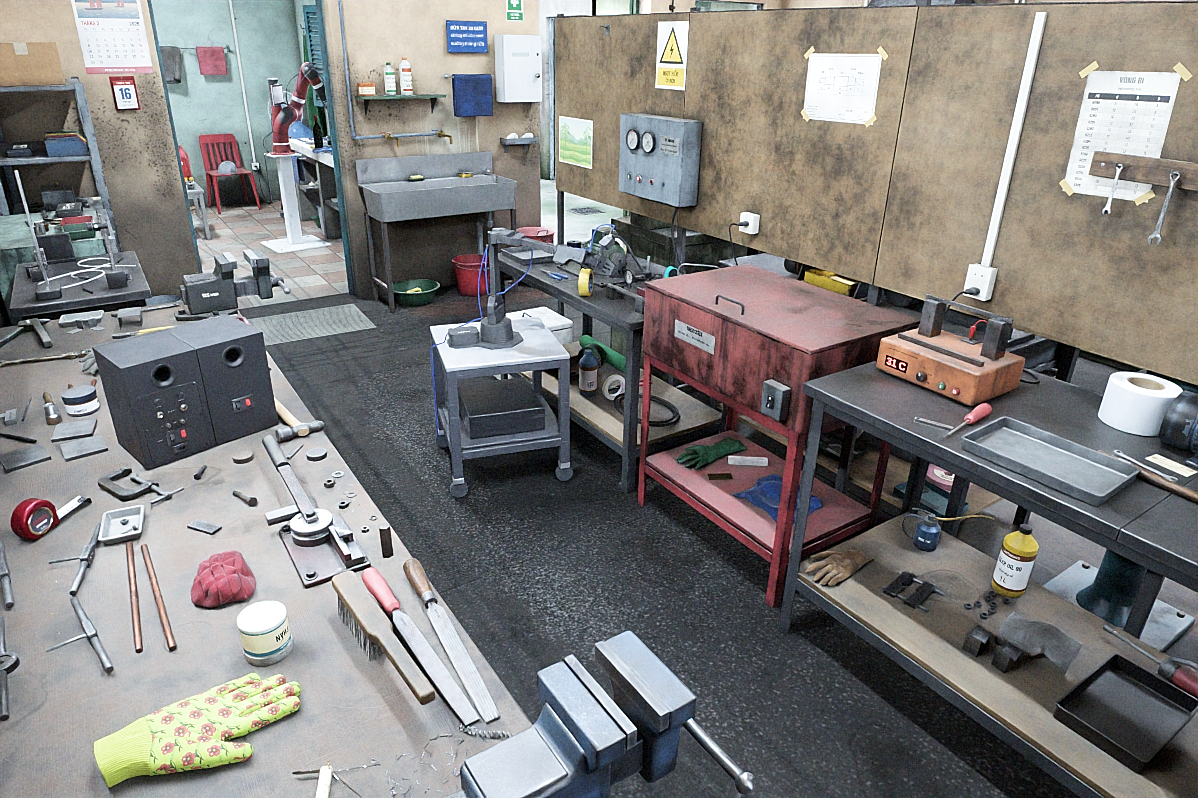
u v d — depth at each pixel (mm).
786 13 2606
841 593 2193
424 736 963
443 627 1129
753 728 2040
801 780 1894
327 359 4362
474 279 5426
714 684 2182
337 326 4857
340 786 894
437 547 2754
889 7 2283
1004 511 3035
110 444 1640
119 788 881
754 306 2435
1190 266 1783
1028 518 2926
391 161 5138
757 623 2419
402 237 5406
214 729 933
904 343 2049
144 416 1505
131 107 4219
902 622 2083
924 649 1989
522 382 3317
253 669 1059
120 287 2546
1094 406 1940
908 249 2416
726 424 3173
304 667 1066
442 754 939
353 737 959
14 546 1301
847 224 2592
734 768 835
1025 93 1998
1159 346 1876
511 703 1016
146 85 4242
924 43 2216
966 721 2068
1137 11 1755
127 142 4289
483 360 2880
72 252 2832
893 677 2215
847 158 2532
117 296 2489
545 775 770
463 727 968
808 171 2681
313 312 5100
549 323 4078
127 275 2567
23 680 1026
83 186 4246
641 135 3252
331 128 5018
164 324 2342
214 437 1629
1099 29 1830
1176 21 1696
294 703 986
